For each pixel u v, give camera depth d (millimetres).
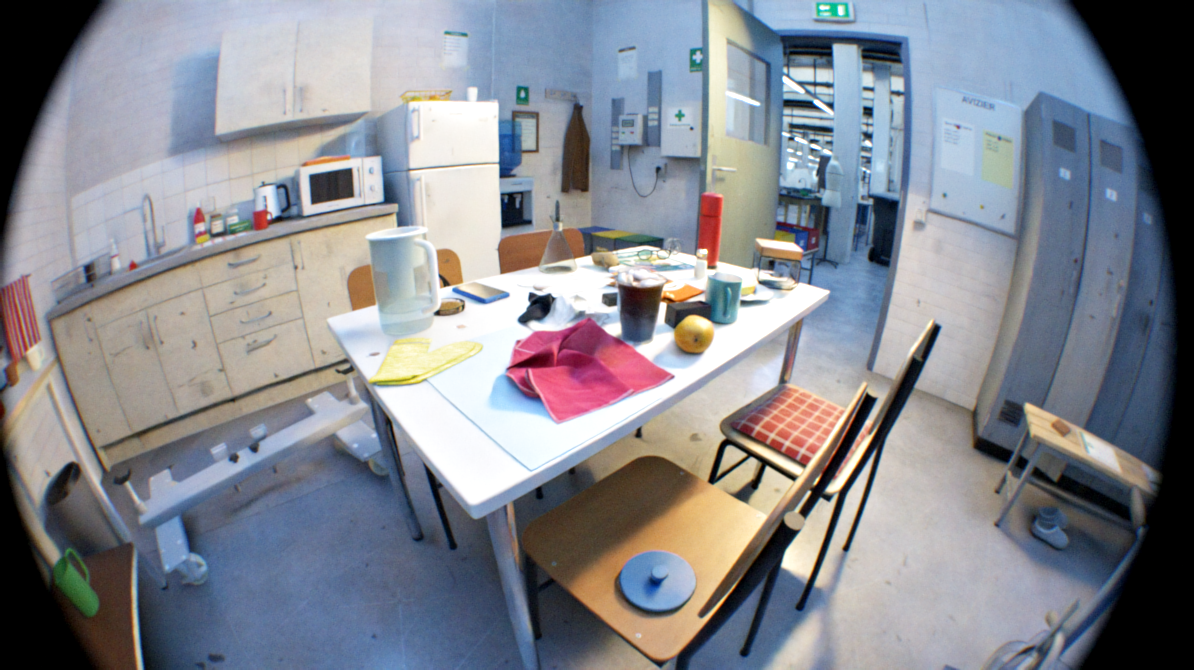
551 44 2834
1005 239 1409
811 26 1831
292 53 1442
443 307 949
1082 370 854
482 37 2444
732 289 857
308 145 1957
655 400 605
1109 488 677
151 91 1049
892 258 1997
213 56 1271
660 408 613
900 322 2057
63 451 656
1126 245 518
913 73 1503
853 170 4653
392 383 628
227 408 1637
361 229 1896
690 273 1278
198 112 1363
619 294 767
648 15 2614
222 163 1602
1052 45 651
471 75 2518
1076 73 595
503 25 2504
